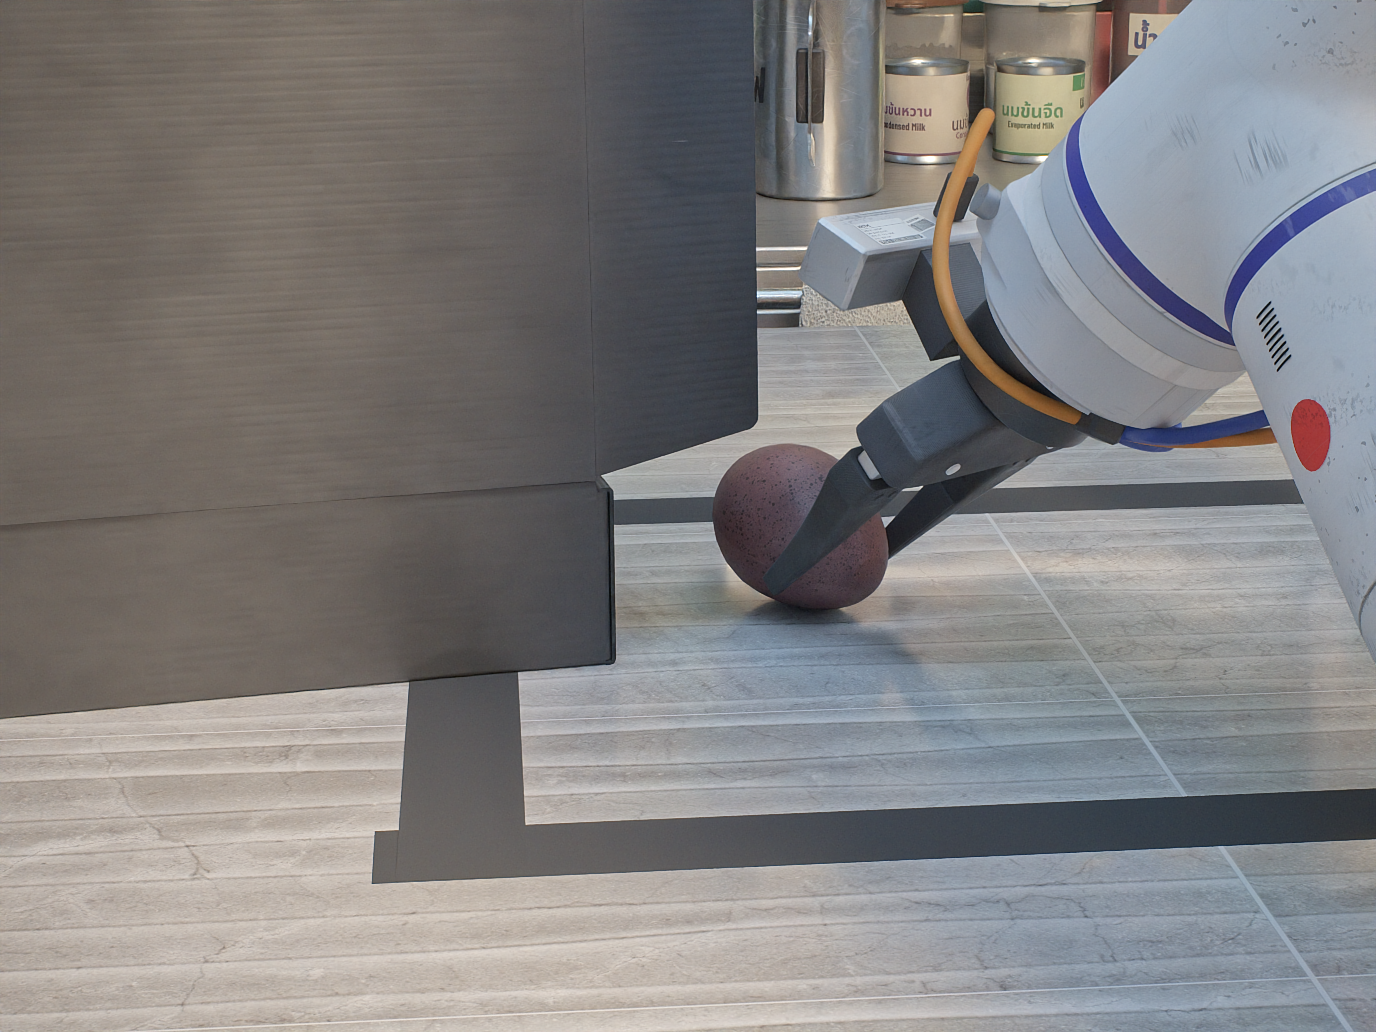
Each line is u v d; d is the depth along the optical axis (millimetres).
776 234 1842
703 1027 668
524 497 911
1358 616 728
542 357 901
